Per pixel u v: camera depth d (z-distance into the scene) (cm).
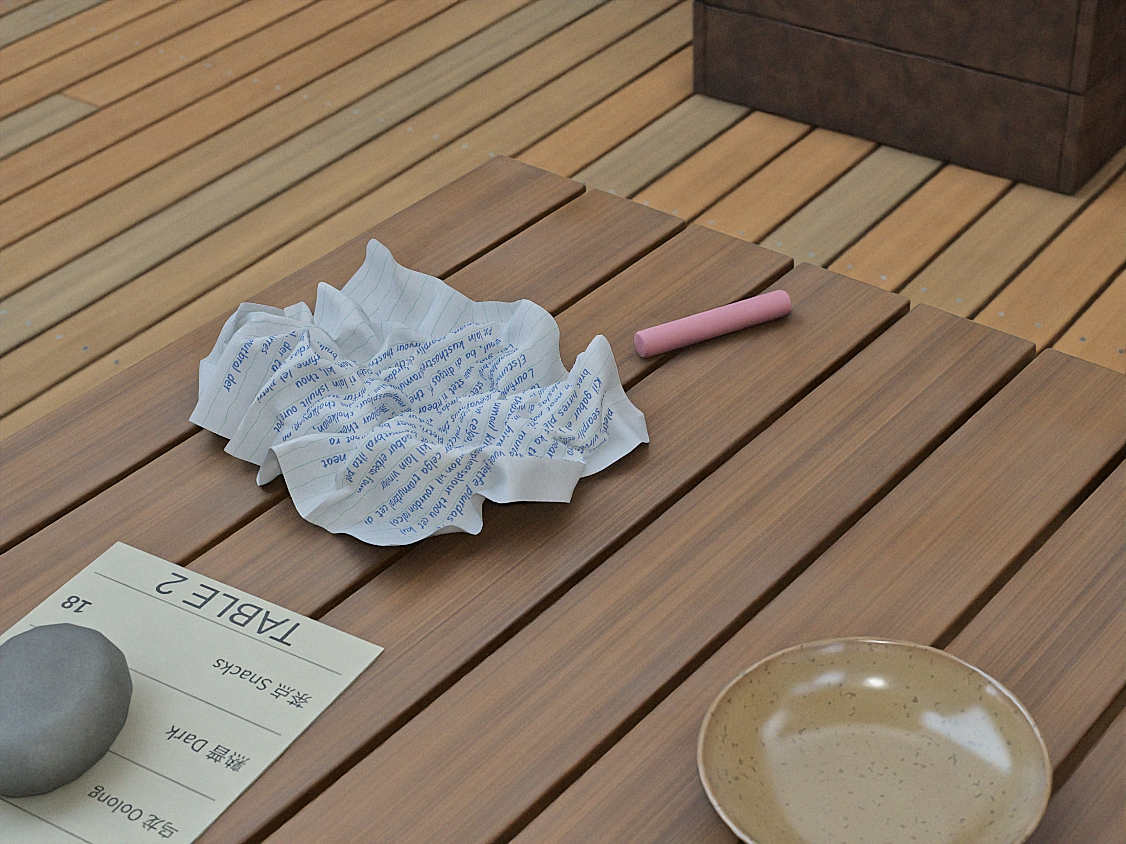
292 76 281.7
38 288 233.8
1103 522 73.9
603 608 70.9
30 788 62.5
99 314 228.3
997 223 237.7
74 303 230.5
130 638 70.4
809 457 78.1
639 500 76.2
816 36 253.7
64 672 64.6
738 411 81.0
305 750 65.4
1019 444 78.3
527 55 284.5
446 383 81.8
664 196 246.9
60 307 229.9
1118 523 73.8
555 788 63.8
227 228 244.5
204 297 230.5
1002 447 78.1
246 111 272.5
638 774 63.9
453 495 74.4
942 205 242.0
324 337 82.7
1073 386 81.5
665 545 73.8
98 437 81.3
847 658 65.0
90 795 63.9
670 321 87.1
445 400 81.7
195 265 237.0
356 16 299.4
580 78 277.2
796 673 64.7
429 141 262.5
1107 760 63.5
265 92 277.5
